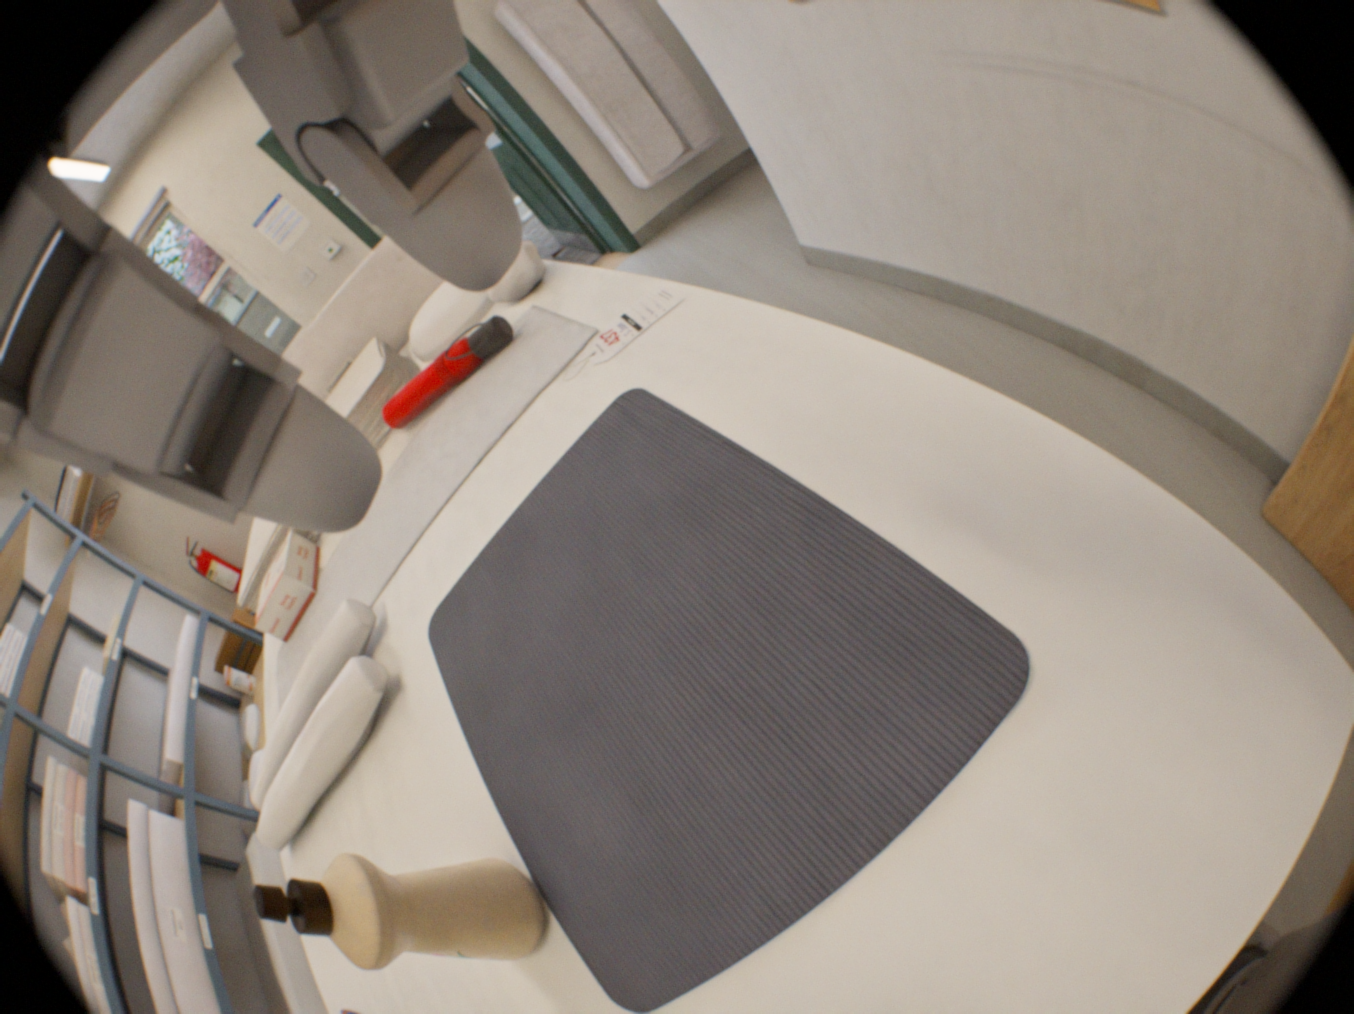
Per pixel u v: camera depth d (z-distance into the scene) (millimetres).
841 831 195
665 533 324
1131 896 108
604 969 206
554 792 277
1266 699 100
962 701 195
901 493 260
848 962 163
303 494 65
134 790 847
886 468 271
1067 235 795
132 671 1203
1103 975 93
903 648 221
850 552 256
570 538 367
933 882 166
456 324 727
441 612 413
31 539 732
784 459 309
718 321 408
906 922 161
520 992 219
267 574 648
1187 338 669
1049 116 542
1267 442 566
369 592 515
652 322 456
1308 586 447
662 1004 183
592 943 217
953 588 220
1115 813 134
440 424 606
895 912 166
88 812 400
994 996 119
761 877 201
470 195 68
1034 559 206
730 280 2021
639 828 242
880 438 281
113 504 1358
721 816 225
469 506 472
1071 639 181
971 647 203
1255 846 70
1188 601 149
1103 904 115
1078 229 750
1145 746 139
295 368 56
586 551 353
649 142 2027
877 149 1037
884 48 677
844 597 247
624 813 250
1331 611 364
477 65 1469
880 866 181
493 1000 222
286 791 373
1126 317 820
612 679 294
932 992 135
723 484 319
